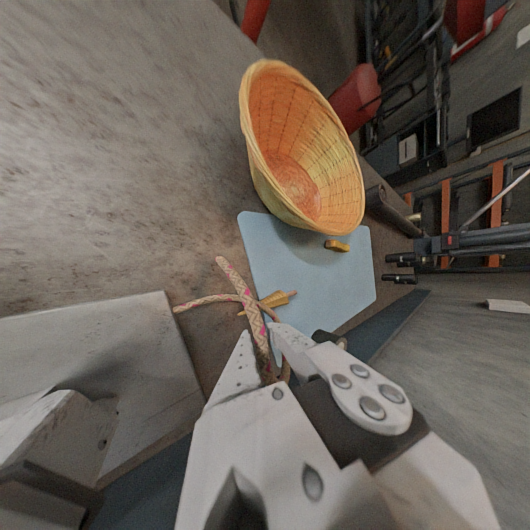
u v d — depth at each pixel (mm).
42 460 53
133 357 115
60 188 102
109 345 107
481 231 825
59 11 100
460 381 222
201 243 157
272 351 219
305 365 65
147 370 121
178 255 145
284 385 51
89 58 109
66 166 103
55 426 62
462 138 1785
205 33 157
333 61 1910
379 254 505
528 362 253
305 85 161
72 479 53
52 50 99
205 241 160
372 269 457
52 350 92
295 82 157
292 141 211
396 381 229
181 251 146
